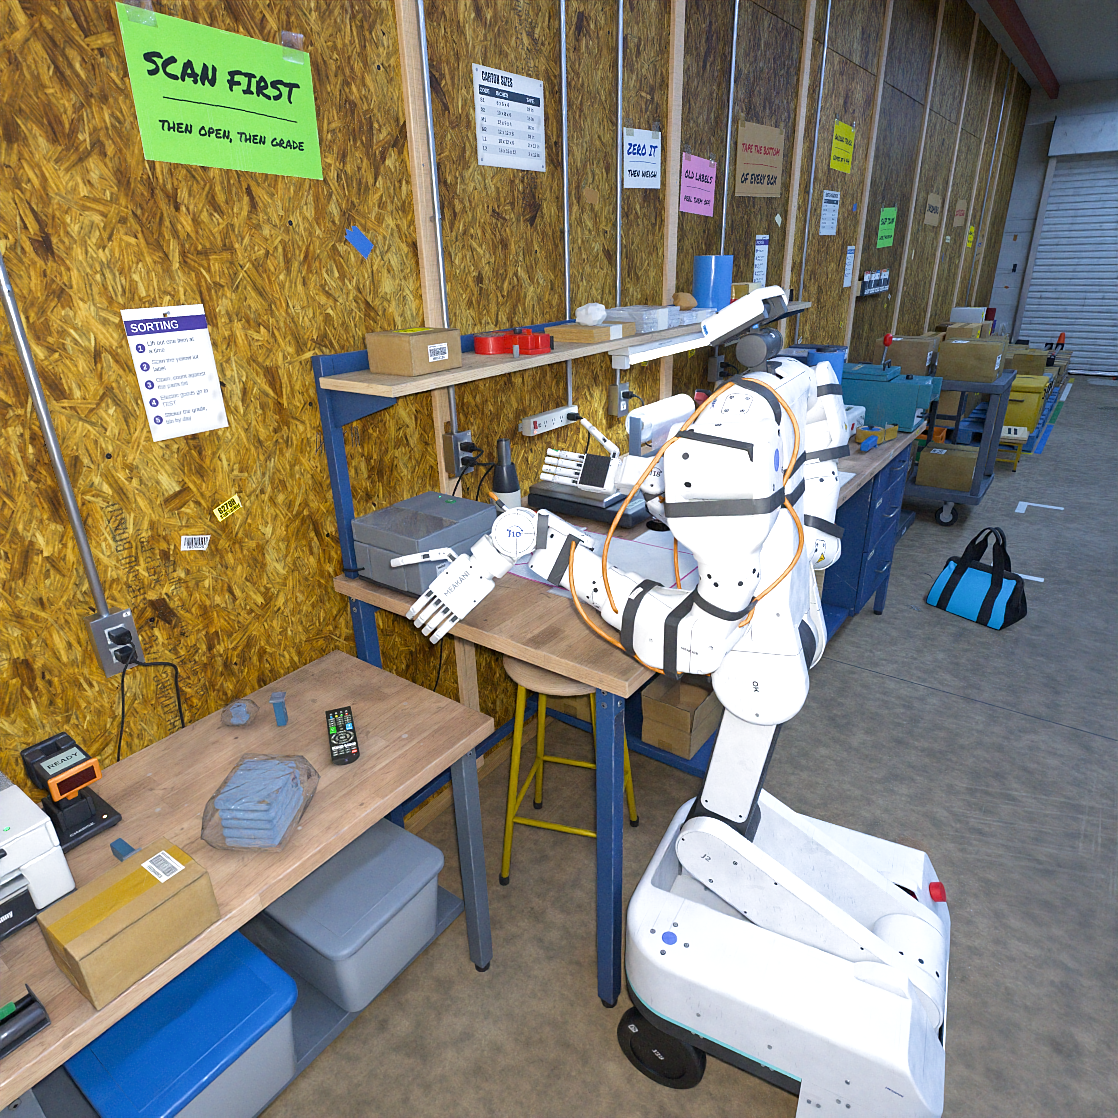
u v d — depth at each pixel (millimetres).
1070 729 2546
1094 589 3553
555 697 2329
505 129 1880
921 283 6075
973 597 3287
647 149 2420
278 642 1655
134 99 1197
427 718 1475
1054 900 1890
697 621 1031
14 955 991
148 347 1295
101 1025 919
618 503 1979
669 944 1369
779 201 3381
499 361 1643
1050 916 1846
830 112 3653
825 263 4068
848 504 2809
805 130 3448
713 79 2670
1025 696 2736
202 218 1325
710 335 1084
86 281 1198
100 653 1299
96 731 1368
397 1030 1616
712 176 2814
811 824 1491
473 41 1739
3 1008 875
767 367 1125
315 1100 1486
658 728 2133
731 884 1401
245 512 1520
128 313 1257
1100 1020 1598
